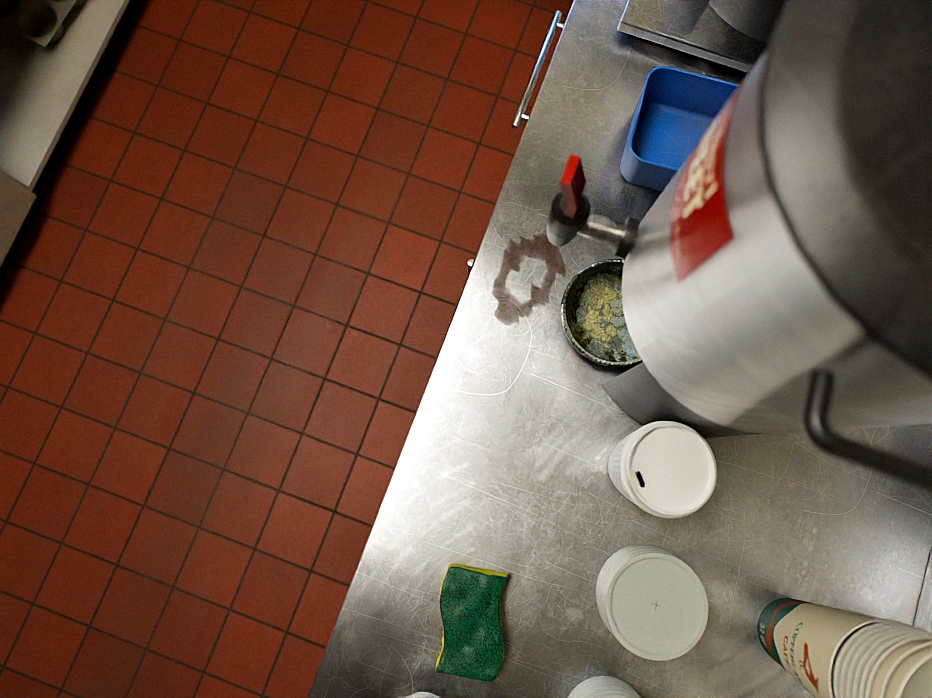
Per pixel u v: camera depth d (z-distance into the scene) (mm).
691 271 402
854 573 713
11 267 1708
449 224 1729
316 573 1574
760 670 696
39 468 1618
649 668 696
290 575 1574
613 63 820
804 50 286
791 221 278
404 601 708
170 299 1693
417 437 739
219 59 1812
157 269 1707
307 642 1547
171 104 1789
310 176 1752
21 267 1708
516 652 699
